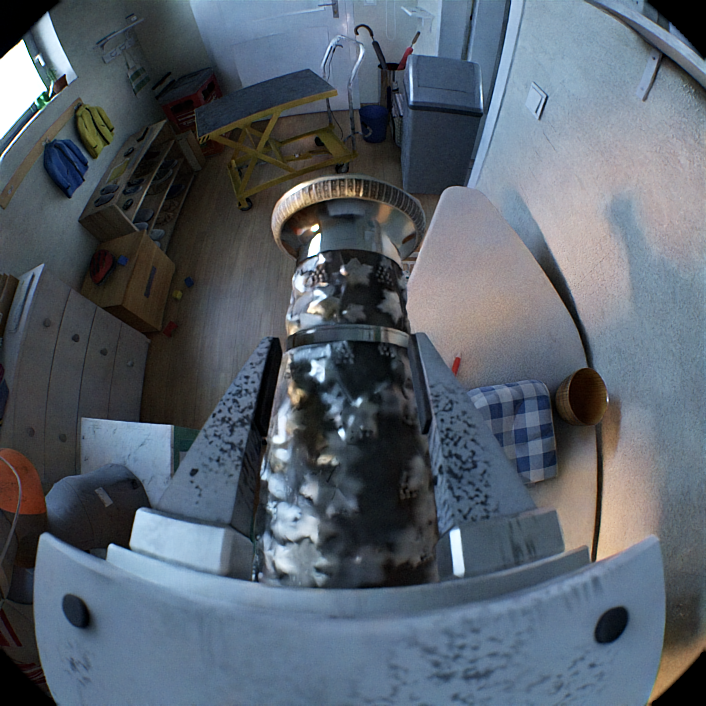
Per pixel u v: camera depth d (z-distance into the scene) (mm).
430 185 1582
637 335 347
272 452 95
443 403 78
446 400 78
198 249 1653
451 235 545
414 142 1297
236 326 1485
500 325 489
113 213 1160
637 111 197
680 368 248
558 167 491
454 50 981
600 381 390
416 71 963
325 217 112
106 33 549
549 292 502
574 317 538
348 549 76
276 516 85
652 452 293
